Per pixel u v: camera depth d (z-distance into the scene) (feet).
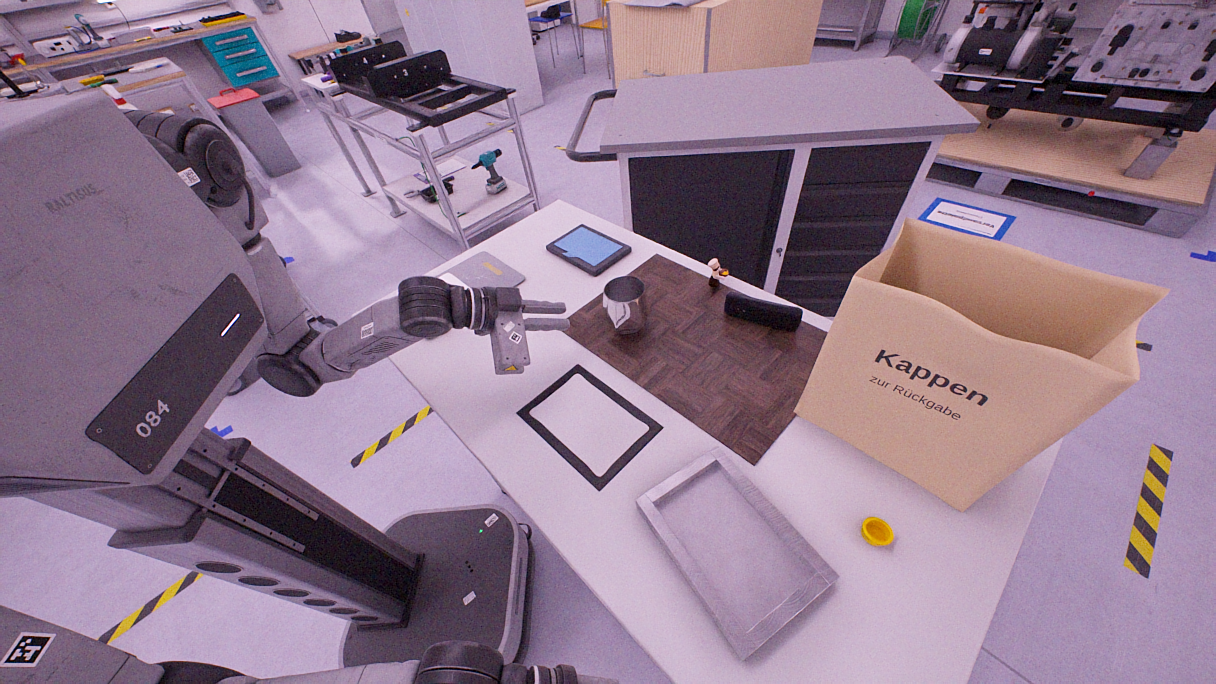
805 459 1.914
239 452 2.222
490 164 8.439
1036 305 1.497
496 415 2.259
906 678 1.383
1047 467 1.782
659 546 1.731
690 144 3.956
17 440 1.000
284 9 16.583
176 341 1.360
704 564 1.650
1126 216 7.215
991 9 7.862
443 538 3.971
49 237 1.090
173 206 1.396
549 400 2.288
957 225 7.645
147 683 1.245
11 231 1.025
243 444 2.248
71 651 1.085
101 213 1.203
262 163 12.188
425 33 14.111
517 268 3.139
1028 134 8.495
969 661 1.396
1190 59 6.100
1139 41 6.302
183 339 1.383
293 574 2.491
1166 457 4.603
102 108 1.232
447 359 2.580
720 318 2.555
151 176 1.340
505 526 3.984
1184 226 6.709
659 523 1.714
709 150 4.084
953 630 1.453
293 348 2.247
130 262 1.259
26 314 1.035
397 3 14.265
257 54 14.993
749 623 1.508
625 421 2.148
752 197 4.384
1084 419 1.205
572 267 3.075
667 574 1.659
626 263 3.038
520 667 1.151
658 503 1.823
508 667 1.157
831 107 4.076
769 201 4.397
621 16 10.440
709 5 8.988
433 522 4.085
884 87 4.260
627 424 2.135
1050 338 1.526
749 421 2.063
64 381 1.090
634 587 1.640
